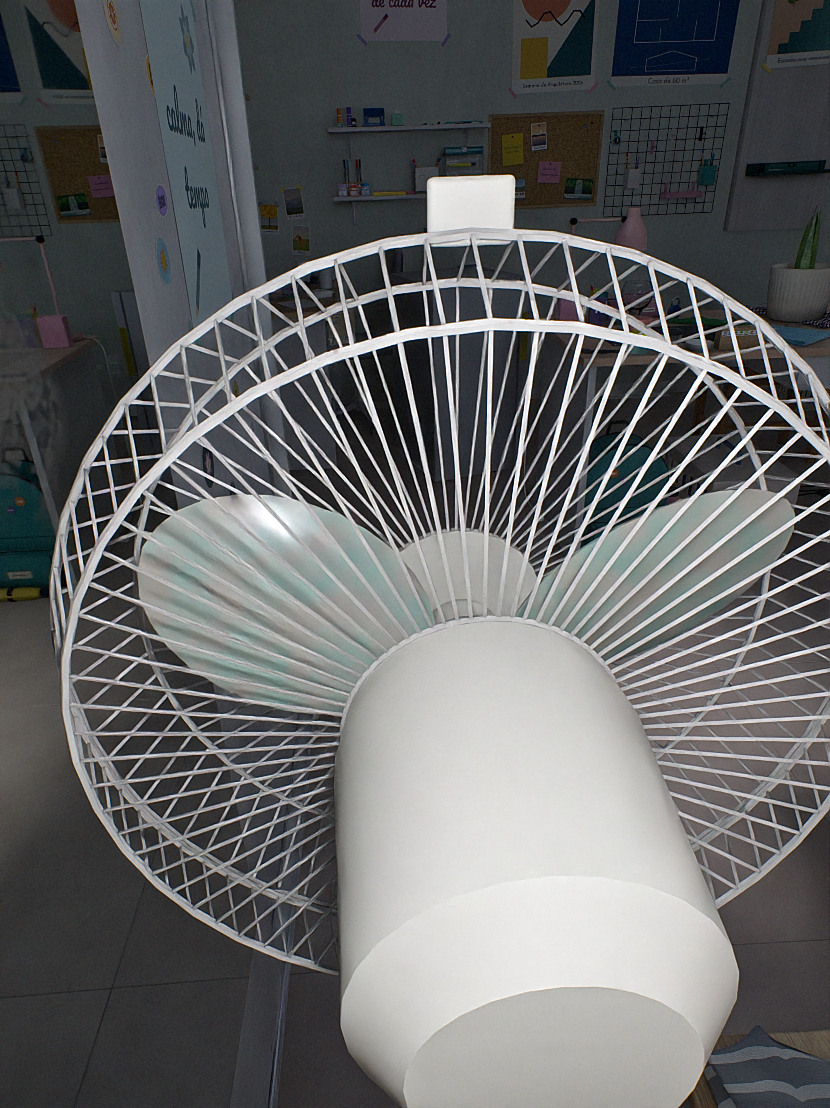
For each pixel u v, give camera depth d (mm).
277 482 1532
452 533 331
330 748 1795
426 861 172
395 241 229
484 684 214
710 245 4093
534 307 206
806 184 3921
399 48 3591
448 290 2909
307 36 3550
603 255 4086
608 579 269
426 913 162
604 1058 167
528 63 3647
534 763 187
